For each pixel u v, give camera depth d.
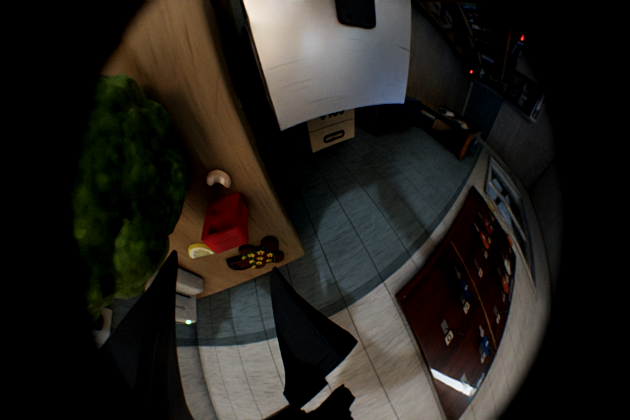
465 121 0.817
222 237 0.099
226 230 0.097
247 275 0.285
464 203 0.361
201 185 0.097
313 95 0.148
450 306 0.191
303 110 0.159
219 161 0.095
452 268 0.248
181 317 0.113
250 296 0.330
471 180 0.450
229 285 0.286
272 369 0.205
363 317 0.271
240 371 0.186
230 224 0.101
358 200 0.480
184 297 0.146
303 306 0.067
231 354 0.215
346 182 0.541
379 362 0.191
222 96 0.060
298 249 0.298
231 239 0.107
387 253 0.354
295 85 0.128
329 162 0.636
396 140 0.723
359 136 0.775
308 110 0.162
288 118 0.159
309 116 0.170
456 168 0.526
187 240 0.124
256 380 0.177
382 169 0.564
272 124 0.768
